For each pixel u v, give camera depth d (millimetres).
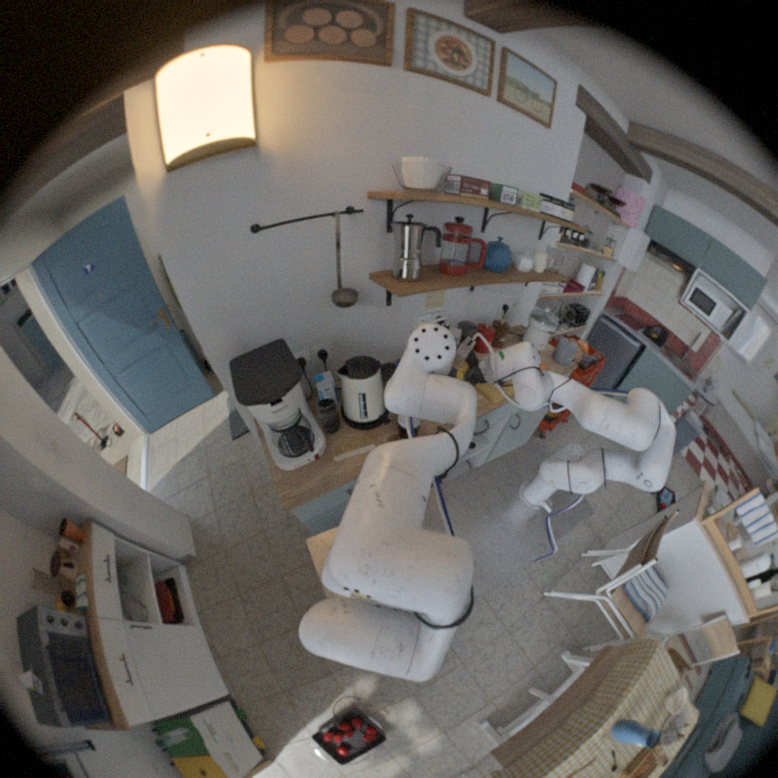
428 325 361
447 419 382
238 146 250
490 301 1162
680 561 802
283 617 1263
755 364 1858
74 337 866
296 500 760
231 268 516
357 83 206
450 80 224
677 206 811
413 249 624
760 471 1414
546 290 1301
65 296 623
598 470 550
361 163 438
